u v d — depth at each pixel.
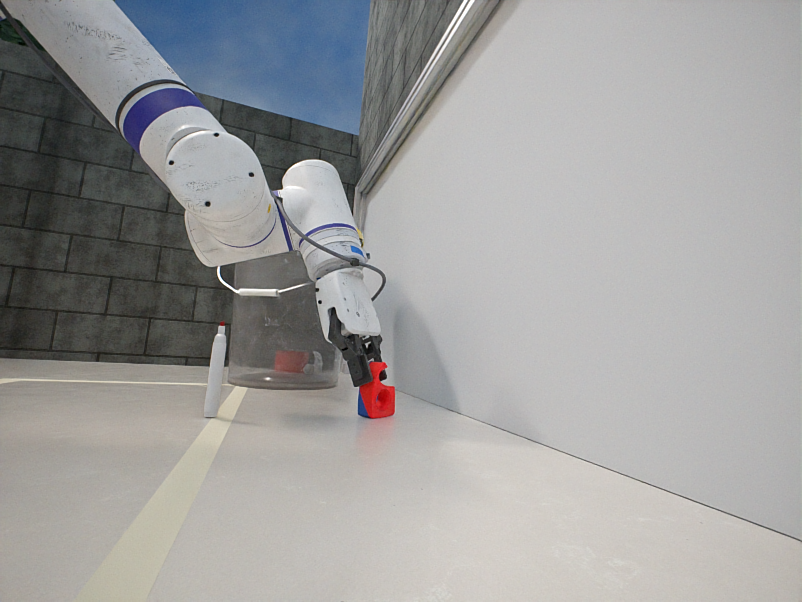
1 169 1.753
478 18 0.639
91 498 0.207
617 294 0.341
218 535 0.177
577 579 0.160
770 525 0.223
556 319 0.410
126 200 1.928
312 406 0.562
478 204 0.599
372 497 0.235
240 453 0.308
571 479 0.296
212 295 2.031
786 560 0.187
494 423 0.496
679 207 0.295
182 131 0.382
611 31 0.379
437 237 0.739
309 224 0.545
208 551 0.164
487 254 0.558
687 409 0.274
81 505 0.198
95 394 0.539
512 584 0.154
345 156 2.394
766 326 0.235
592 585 0.157
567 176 0.417
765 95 0.249
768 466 0.227
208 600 0.133
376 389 0.500
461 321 0.611
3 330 1.699
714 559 0.184
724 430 0.251
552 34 0.468
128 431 0.352
